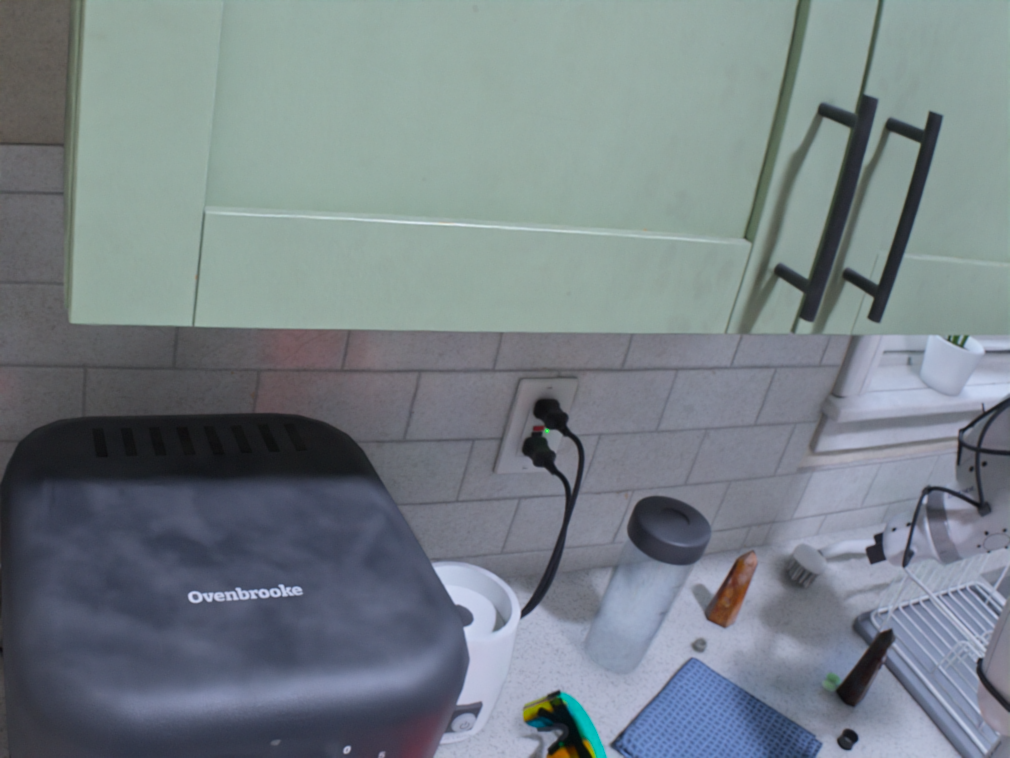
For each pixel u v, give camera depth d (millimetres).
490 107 395
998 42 405
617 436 889
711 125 410
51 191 714
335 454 622
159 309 411
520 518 920
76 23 375
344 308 422
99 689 418
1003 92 420
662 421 890
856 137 375
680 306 445
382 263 414
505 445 867
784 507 985
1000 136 434
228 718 417
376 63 381
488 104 394
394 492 881
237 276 409
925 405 914
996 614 838
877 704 734
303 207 406
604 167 414
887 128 411
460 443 865
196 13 357
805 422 927
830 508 1005
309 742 426
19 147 696
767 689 776
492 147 403
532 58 387
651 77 396
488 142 402
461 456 872
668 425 894
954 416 975
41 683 425
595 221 426
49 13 665
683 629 871
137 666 430
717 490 950
